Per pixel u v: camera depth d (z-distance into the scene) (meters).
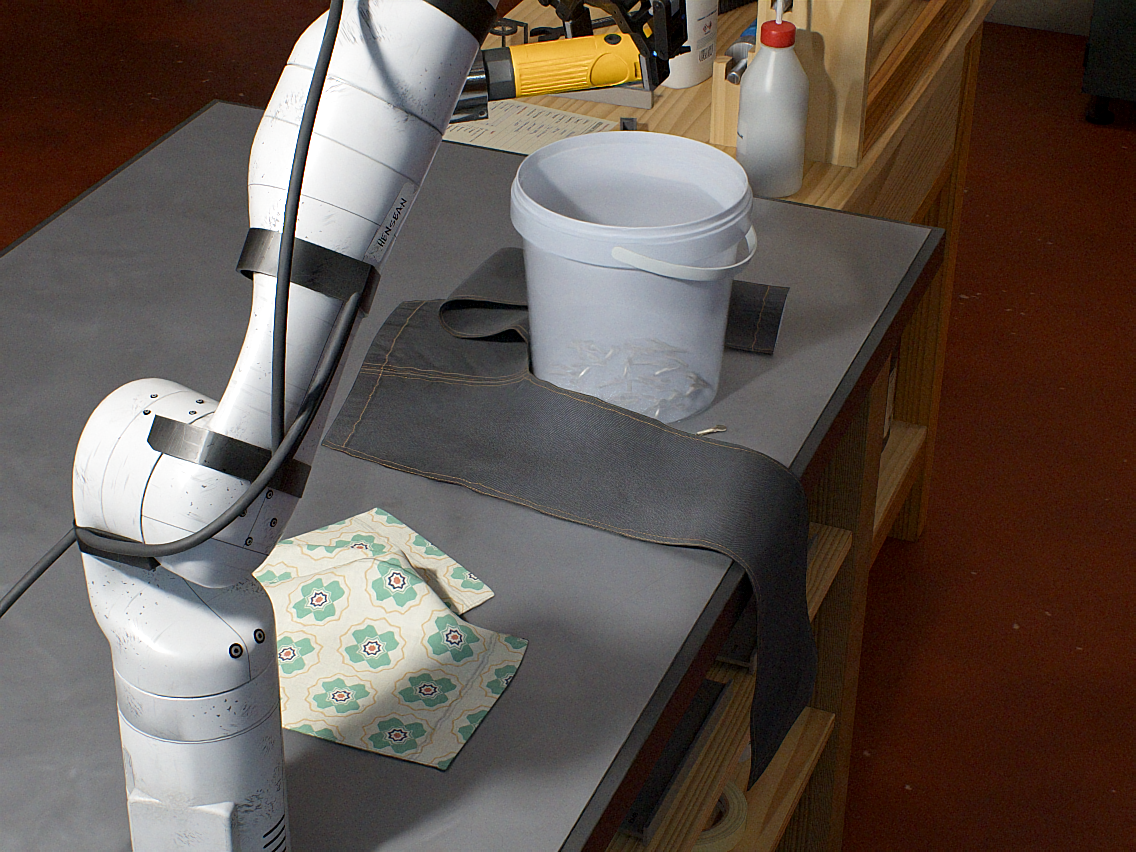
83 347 1.907
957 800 2.791
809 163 2.356
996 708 2.951
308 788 1.417
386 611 1.548
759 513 1.687
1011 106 4.716
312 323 1.159
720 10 2.731
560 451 1.767
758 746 1.740
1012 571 3.227
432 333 1.932
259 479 1.135
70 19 5.070
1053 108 4.710
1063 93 4.782
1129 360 3.772
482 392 1.843
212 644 1.212
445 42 1.164
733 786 2.210
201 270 2.034
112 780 1.421
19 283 2.007
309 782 1.422
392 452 1.763
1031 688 2.990
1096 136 4.586
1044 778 2.830
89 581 1.211
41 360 1.886
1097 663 3.040
